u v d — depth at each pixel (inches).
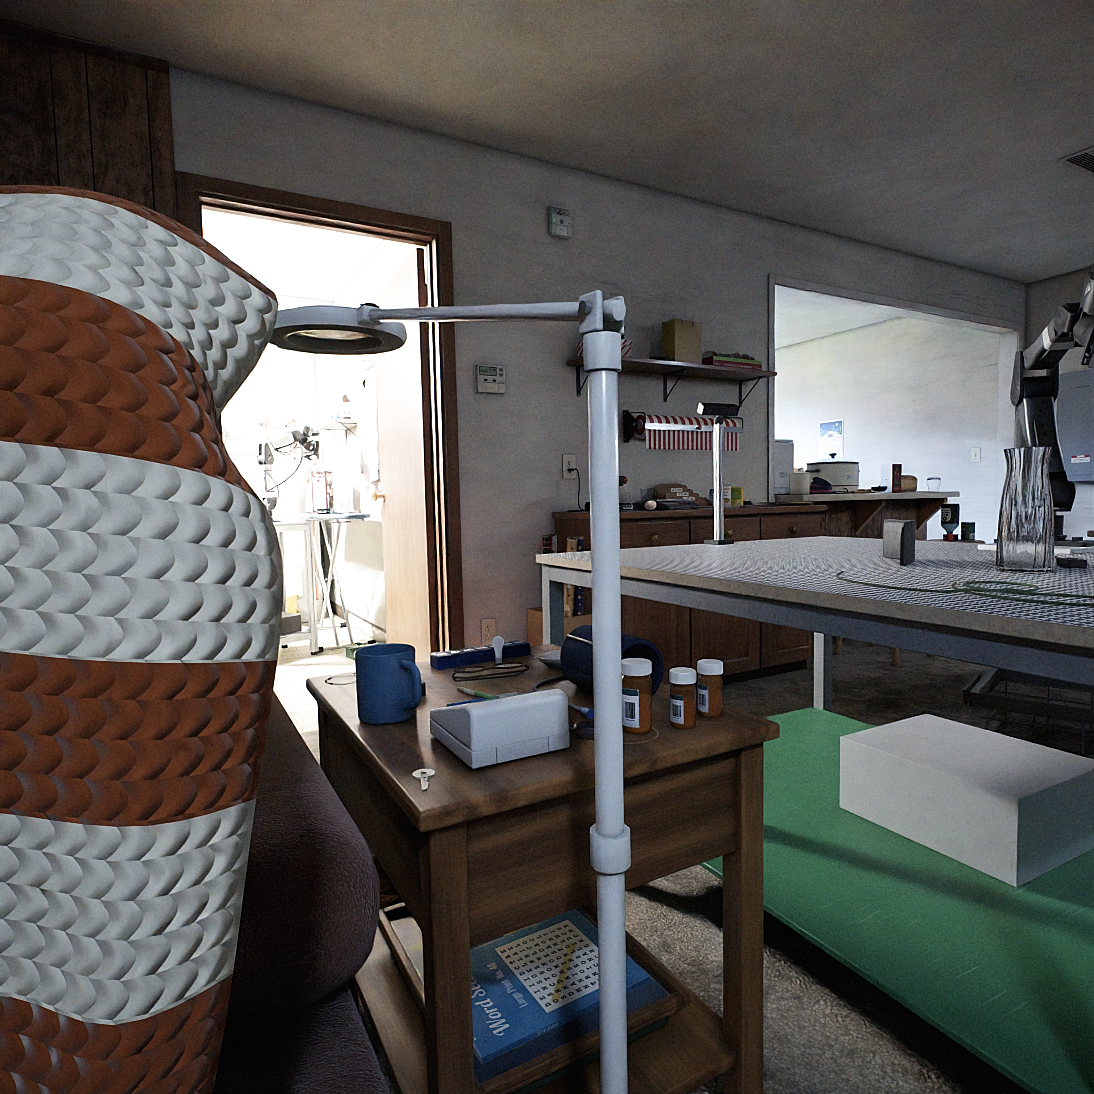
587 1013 37.29
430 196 112.88
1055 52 95.01
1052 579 40.91
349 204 106.17
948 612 31.49
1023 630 28.70
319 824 23.51
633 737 33.67
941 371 224.98
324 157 104.50
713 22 87.53
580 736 33.57
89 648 9.67
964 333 217.95
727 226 144.43
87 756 9.71
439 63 94.54
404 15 85.09
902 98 105.32
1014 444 203.04
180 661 10.10
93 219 11.19
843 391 257.45
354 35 88.53
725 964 36.92
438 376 115.85
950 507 160.56
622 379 133.42
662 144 117.53
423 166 112.05
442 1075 27.62
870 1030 46.26
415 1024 39.02
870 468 249.41
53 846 9.83
